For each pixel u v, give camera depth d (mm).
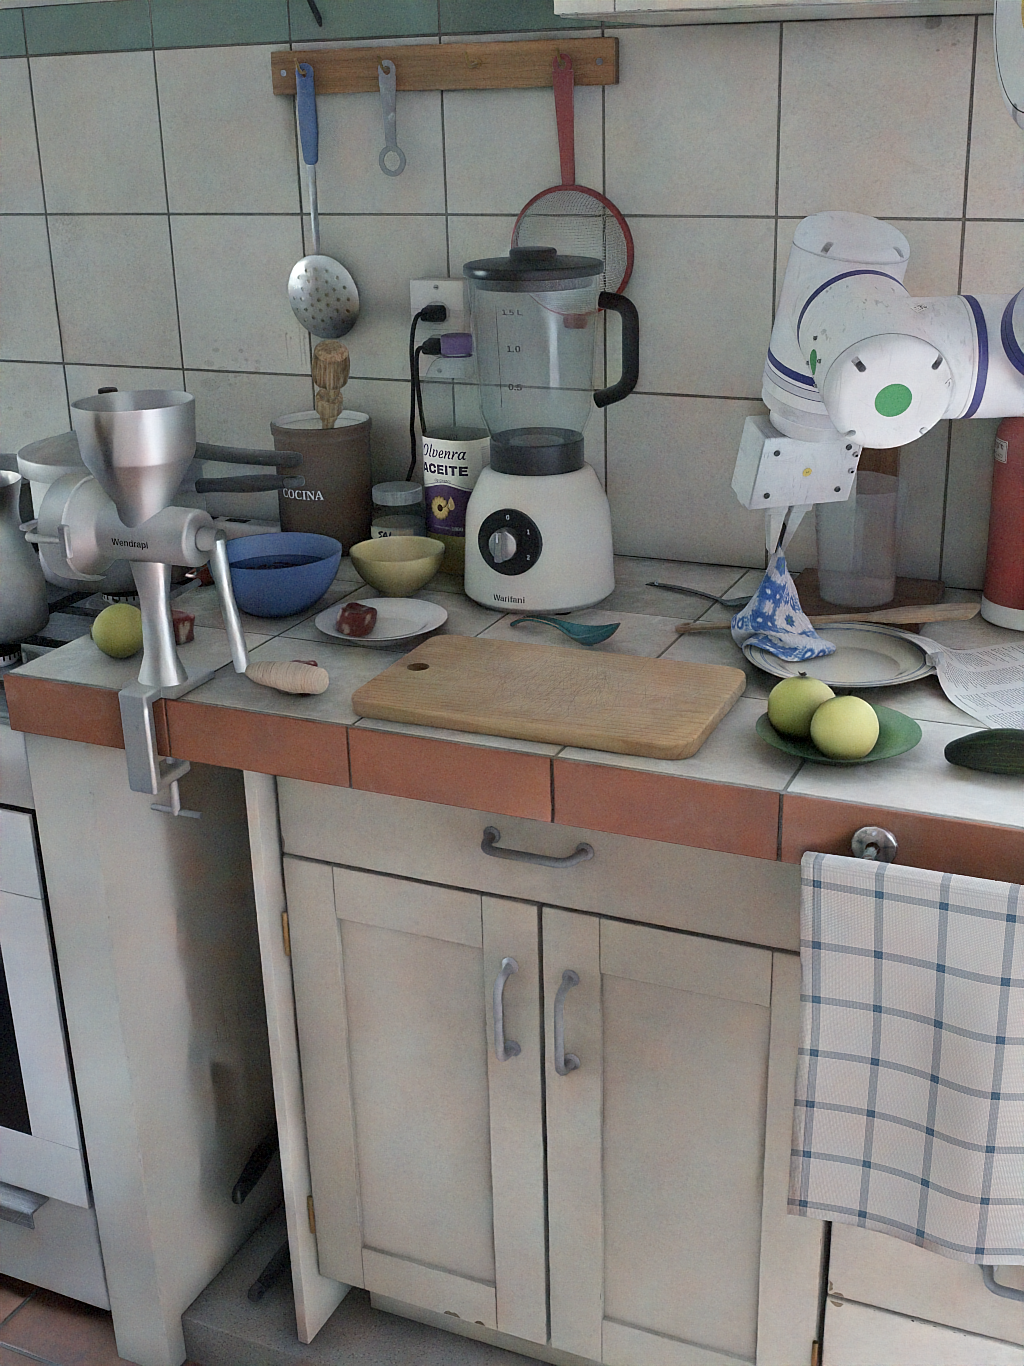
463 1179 1689
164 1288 1843
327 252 1944
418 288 1872
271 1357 1836
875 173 1647
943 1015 1209
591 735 1354
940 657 1479
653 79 1710
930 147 1616
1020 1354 1462
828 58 1628
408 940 1610
